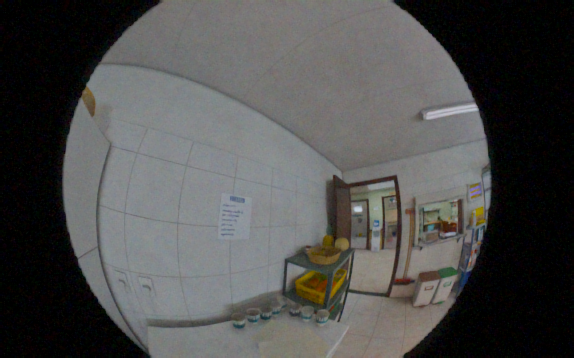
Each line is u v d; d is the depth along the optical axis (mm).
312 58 469
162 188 437
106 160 198
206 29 235
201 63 452
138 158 350
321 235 1340
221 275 547
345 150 1488
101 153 144
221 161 686
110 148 214
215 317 411
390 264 1985
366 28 169
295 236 1023
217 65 498
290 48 421
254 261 714
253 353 182
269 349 218
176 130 511
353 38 267
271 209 891
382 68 370
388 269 1790
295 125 1125
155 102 400
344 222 1592
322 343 229
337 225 1313
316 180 1442
